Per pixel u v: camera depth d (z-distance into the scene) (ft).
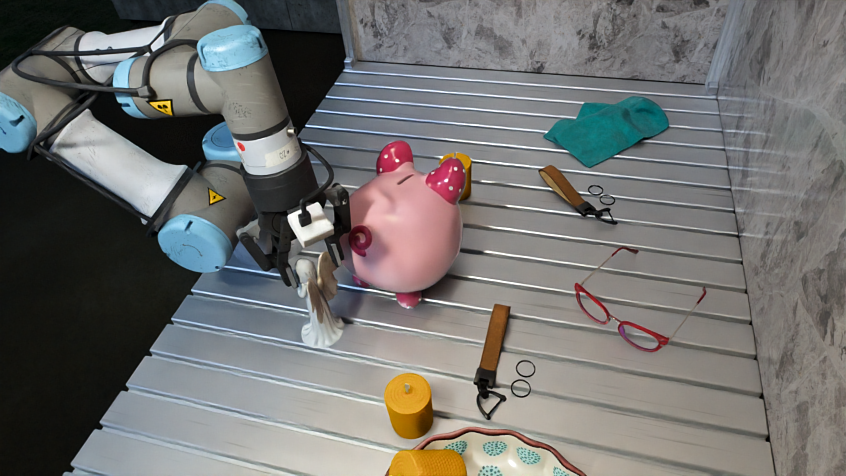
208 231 2.286
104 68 2.270
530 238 2.961
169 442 2.336
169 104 1.870
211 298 2.880
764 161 2.637
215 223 2.322
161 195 2.264
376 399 2.389
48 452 5.393
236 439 2.296
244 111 1.835
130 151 2.267
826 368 1.791
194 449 2.321
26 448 5.437
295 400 2.400
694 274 2.720
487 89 3.997
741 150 3.025
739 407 2.241
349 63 4.309
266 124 1.880
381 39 4.245
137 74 1.859
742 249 2.782
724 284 2.666
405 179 2.590
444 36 4.099
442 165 2.573
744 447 2.131
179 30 2.021
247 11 11.253
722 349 2.432
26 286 6.933
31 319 6.560
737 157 3.081
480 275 2.809
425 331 2.600
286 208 2.046
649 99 3.610
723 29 3.526
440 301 2.715
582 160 3.357
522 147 3.514
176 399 2.479
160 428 2.354
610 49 3.854
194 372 2.533
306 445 2.258
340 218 2.295
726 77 3.558
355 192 2.574
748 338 2.455
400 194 2.475
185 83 1.818
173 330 2.705
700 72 3.807
